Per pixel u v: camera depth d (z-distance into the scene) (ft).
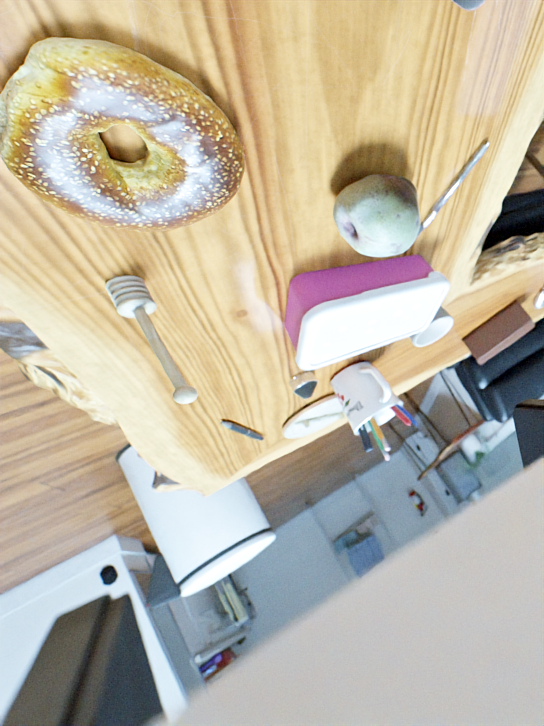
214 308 1.127
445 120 1.115
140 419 1.312
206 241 0.940
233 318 1.209
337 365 1.944
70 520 5.879
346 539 16.479
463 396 11.859
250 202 0.931
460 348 3.130
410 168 1.178
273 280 1.188
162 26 0.600
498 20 0.965
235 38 0.668
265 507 12.363
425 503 19.239
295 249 1.144
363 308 1.306
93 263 0.815
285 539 16.171
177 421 1.457
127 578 7.012
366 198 0.970
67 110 0.557
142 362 1.117
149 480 5.176
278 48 0.719
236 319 1.221
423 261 1.572
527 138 1.435
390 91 0.932
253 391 1.632
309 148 0.917
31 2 0.506
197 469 1.878
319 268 1.278
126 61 0.570
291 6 0.682
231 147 0.733
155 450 1.518
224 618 10.548
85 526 6.296
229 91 0.724
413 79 0.946
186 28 0.619
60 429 4.308
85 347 0.961
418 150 1.141
